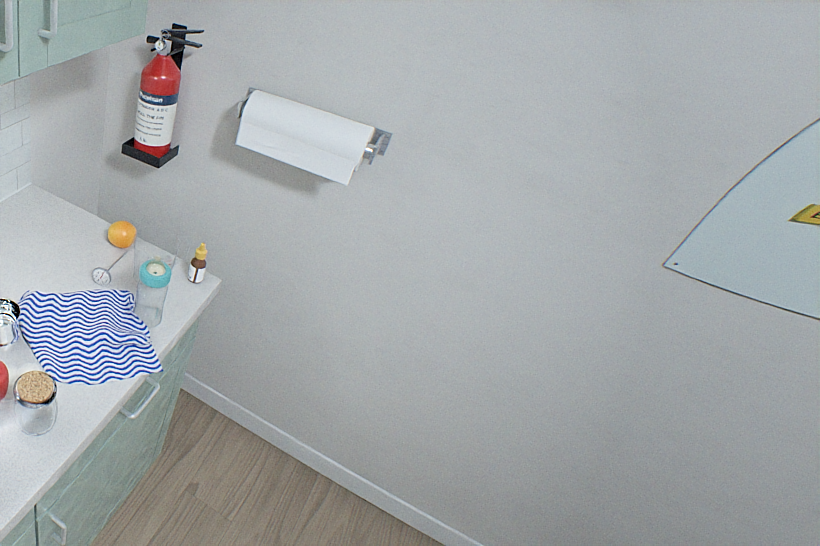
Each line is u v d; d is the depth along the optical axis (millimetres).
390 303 1215
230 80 1257
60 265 1132
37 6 706
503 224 959
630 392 873
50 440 782
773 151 610
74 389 864
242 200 1388
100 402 844
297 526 1463
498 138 904
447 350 1155
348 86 1071
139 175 1600
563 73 777
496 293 1022
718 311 721
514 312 1007
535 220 910
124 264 1142
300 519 1482
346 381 1404
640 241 777
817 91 568
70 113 1434
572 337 931
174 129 1436
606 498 979
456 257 1057
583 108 774
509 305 1010
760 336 697
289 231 1330
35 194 1366
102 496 1186
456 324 1115
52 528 947
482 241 1004
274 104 1105
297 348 1476
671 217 727
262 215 1366
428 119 985
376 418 1383
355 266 1242
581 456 994
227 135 1332
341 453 1527
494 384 1099
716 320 728
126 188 1662
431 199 1047
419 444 1315
